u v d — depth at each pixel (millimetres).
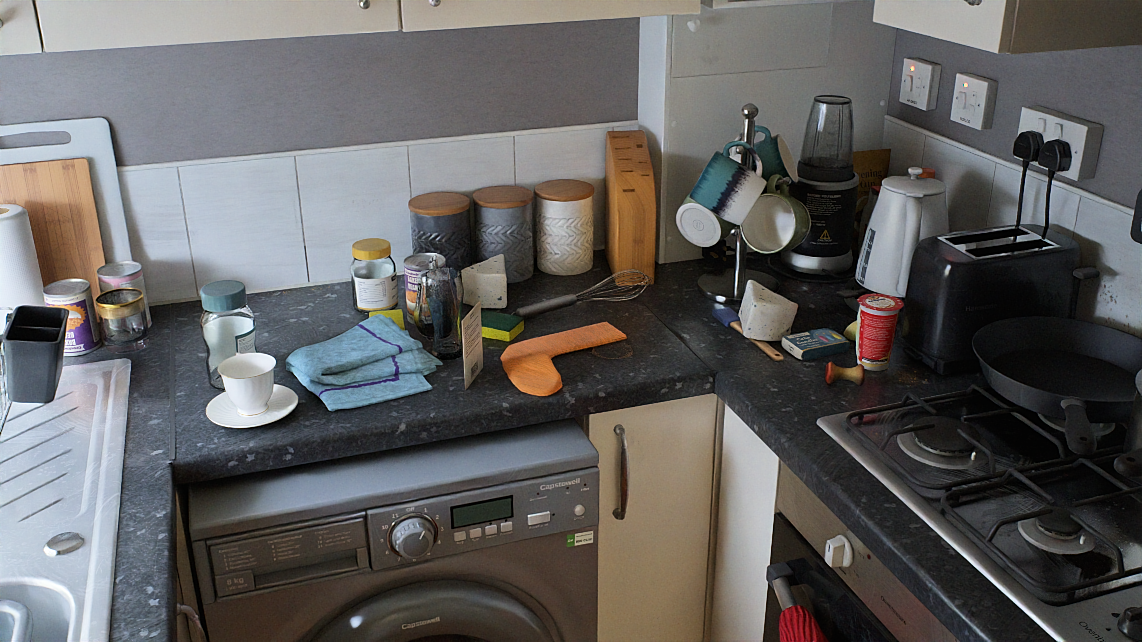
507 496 1583
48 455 1504
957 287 1627
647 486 1779
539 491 1600
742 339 1819
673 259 2152
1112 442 1494
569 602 1710
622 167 2000
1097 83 1652
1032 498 1368
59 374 1613
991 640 1134
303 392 1653
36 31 1460
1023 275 1641
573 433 1662
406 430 1568
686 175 2087
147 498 1387
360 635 1551
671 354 1768
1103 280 1685
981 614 1169
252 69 1875
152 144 1870
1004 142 1867
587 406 1654
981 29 1438
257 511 1473
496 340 1821
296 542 1499
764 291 1816
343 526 1513
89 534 1320
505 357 1741
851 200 2025
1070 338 1658
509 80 2033
